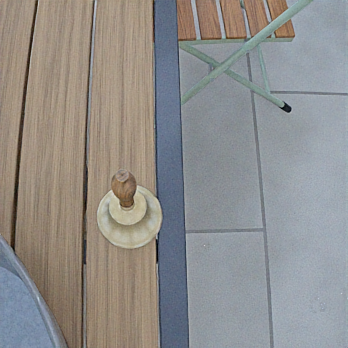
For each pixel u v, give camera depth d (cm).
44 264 56.9
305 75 152.9
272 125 146.3
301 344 125.7
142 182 60.9
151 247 58.3
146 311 55.8
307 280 131.6
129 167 61.4
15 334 53.5
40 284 56.1
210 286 129.8
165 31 68.4
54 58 66.1
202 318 126.9
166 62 66.6
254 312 128.0
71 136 62.4
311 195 139.7
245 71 152.0
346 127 147.7
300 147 144.5
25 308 54.6
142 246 58.3
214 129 144.8
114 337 54.6
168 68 66.3
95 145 62.1
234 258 132.6
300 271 132.3
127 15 69.0
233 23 103.5
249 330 126.4
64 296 55.8
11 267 50.9
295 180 141.0
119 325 55.1
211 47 154.2
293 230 136.0
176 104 64.6
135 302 56.1
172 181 61.1
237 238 134.5
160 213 59.0
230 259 132.5
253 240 134.5
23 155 61.2
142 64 66.4
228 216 136.4
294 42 157.0
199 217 135.9
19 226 58.2
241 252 133.2
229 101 148.1
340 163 143.6
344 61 155.8
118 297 56.1
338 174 142.4
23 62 65.6
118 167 61.4
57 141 62.1
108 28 68.1
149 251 58.1
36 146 61.7
